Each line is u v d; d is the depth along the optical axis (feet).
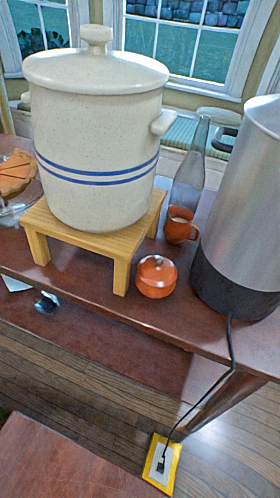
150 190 1.854
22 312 3.780
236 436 3.780
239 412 3.992
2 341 4.471
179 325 2.003
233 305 1.914
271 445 3.752
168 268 2.013
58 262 2.325
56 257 2.361
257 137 1.265
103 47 1.368
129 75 1.281
